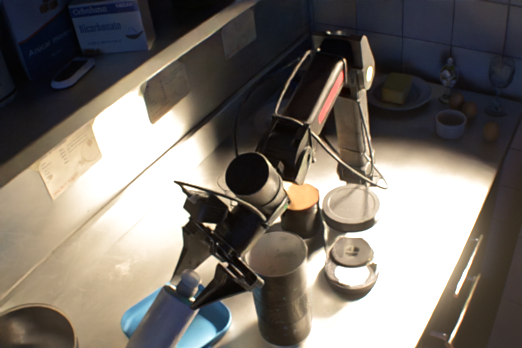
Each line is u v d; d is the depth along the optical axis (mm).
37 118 726
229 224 754
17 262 1046
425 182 1290
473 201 1221
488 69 1543
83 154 1122
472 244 1494
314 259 1147
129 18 814
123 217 1249
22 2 755
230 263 762
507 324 1630
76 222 1156
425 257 1114
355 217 959
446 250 1121
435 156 1360
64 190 1102
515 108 1480
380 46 1698
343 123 1049
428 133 1436
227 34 1427
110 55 849
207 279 1137
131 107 1207
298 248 943
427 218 1199
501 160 1320
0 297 1029
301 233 1175
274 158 792
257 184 711
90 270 1192
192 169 1425
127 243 1245
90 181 1161
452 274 1095
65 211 1122
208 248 824
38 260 1091
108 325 1070
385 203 1251
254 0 1006
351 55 908
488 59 1525
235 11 967
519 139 1615
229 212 762
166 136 1334
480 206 1207
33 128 707
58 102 753
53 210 1093
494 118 1455
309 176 1356
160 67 845
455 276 1371
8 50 800
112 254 1223
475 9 1462
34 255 1079
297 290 901
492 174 1283
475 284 1365
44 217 1078
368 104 1573
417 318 1003
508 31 1444
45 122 715
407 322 999
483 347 1914
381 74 1695
